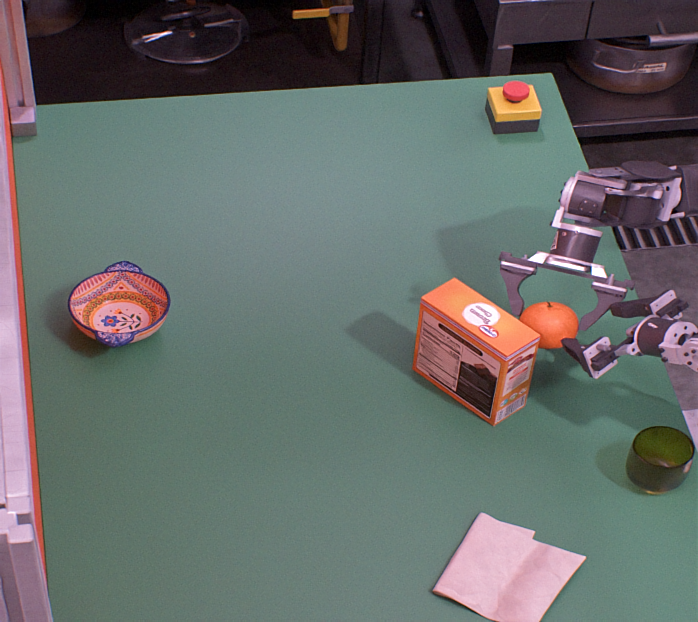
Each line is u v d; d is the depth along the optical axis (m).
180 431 2.546
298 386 2.609
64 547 2.408
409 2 4.447
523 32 3.639
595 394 2.620
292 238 2.809
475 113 3.021
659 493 2.504
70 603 2.350
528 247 2.815
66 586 2.367
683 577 2.412
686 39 3.635
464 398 2.583
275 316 2.699
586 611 2.370
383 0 3.720
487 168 2.932
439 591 2.366
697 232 3.947
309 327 2.687
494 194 2.892
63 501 2.458
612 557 2.429
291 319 2.696
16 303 1.383
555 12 3.607
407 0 4.452
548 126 3.006
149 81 3.909
